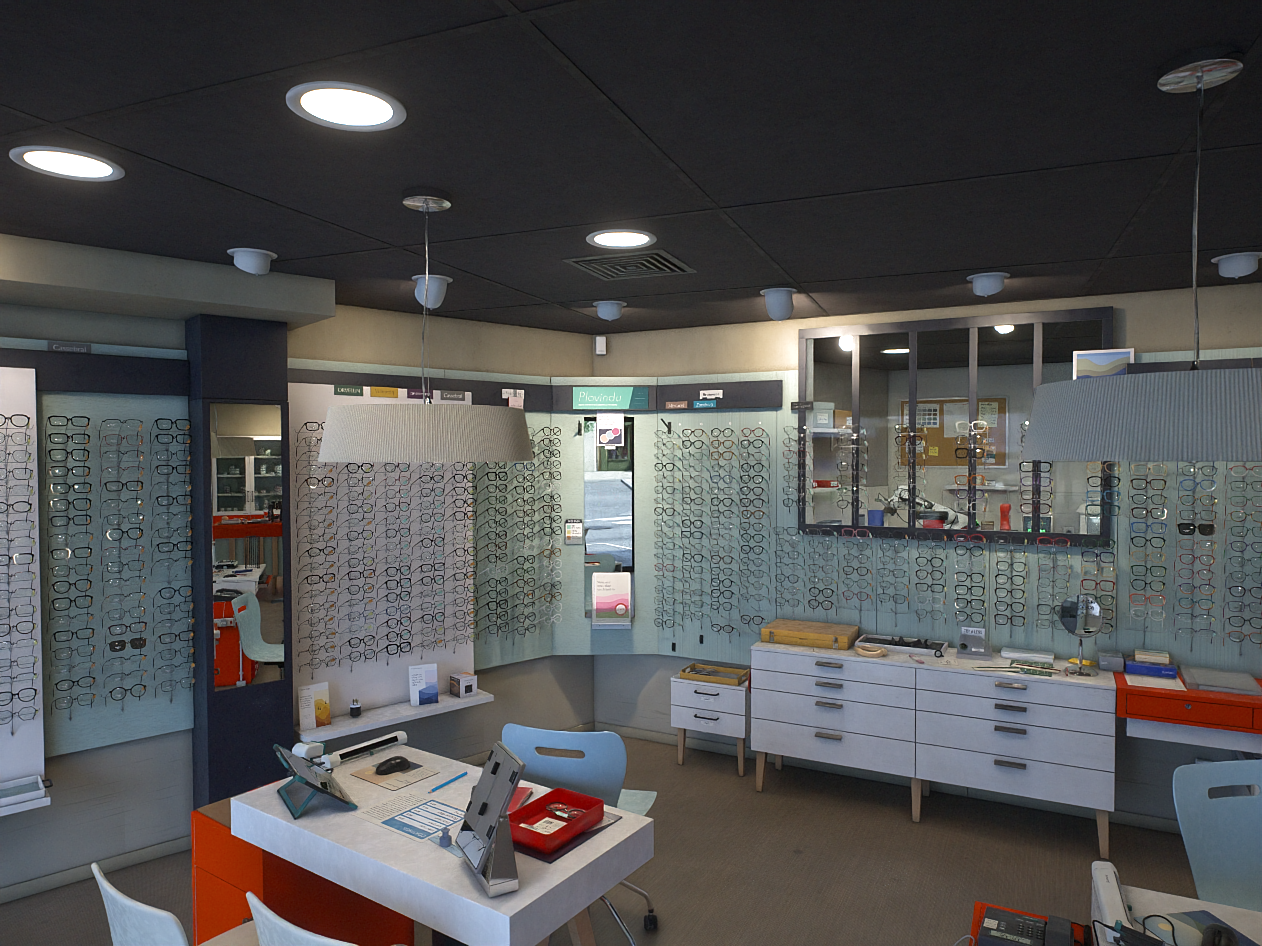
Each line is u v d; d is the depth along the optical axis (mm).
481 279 3502
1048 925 1811
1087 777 3542
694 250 3020
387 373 4205
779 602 4450
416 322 4355
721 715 4469
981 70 1604
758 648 4208
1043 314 3930
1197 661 3704
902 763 3896
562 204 2459
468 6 1369
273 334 3632
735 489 4695
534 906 1857
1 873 3229
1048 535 3945
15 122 1842
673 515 4826
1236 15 1404
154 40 1479
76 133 1900
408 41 1479
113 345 3407
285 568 3678
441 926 1910
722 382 4682
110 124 1854
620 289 3735
